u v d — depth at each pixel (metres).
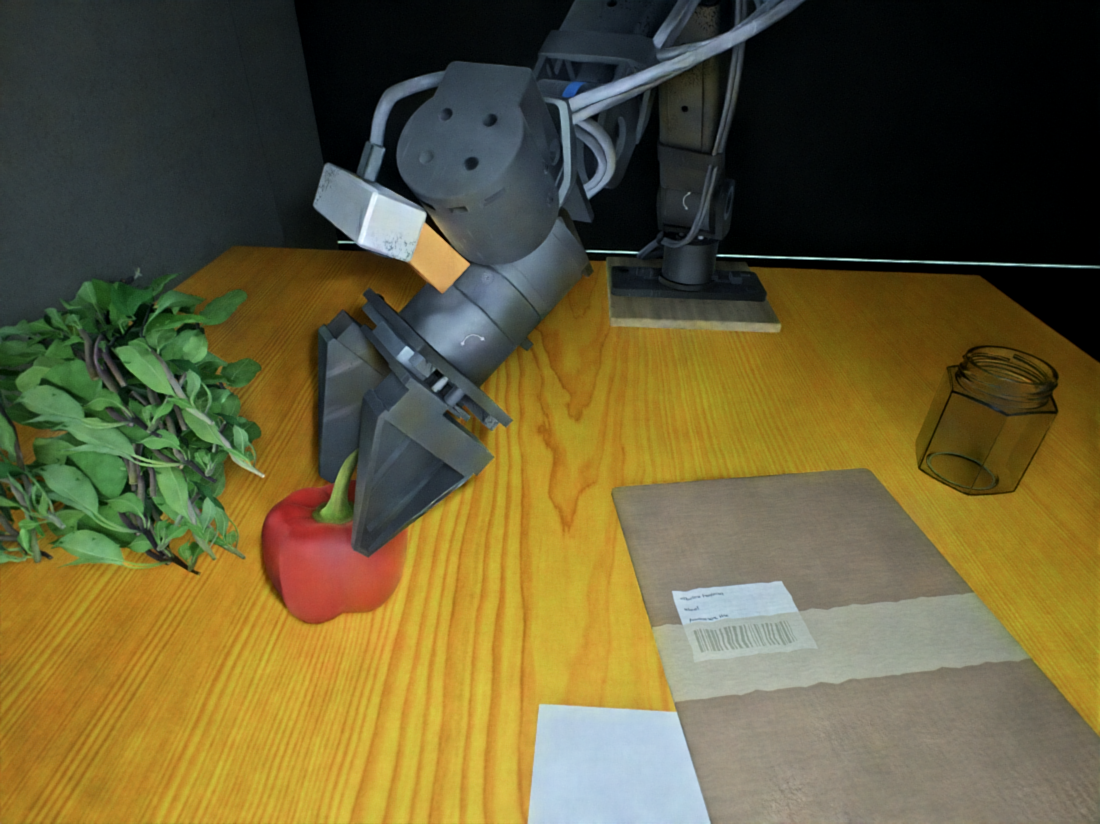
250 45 1.478
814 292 0.830
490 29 2.645
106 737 0.320
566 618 0.388
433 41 2.670
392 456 0.328
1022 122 2.841
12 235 0.867
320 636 0.372
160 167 1.168
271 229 1.601
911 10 2.609
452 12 2.613
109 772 0.307
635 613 0.393
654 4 0.384
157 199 1.162
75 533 0.415
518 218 0.292
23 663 0.353
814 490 0.492
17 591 0.392
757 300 0.769
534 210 0.297
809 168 2.947
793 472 0.515
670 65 0.309
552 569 0.420
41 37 0.907
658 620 0.385
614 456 0.524
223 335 0.675
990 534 0.463
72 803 0.295
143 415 0.361
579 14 0.391
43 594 0.391
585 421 0.565
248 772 0.308
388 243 0.278
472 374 0.347
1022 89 2.769
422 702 0.340
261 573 0.410
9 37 0.857
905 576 0.422
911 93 2.776
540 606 0.395
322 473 0.398
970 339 0.730
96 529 0.421
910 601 0.405
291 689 0.344
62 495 0.378
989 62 2.712
